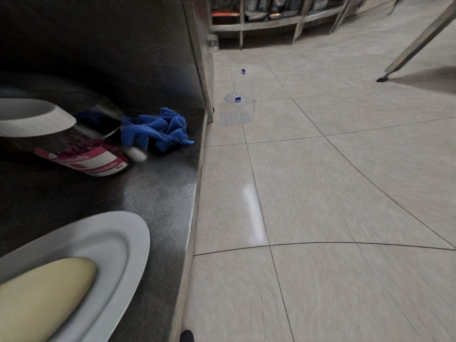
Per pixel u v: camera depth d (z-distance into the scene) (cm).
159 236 16.5
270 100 79.7
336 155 49.0
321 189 40.1
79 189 21.1
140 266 13.5
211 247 30.5
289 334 23.8
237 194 39.1
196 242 31.2
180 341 22.8
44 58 30.1
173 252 15.4
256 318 24.4
